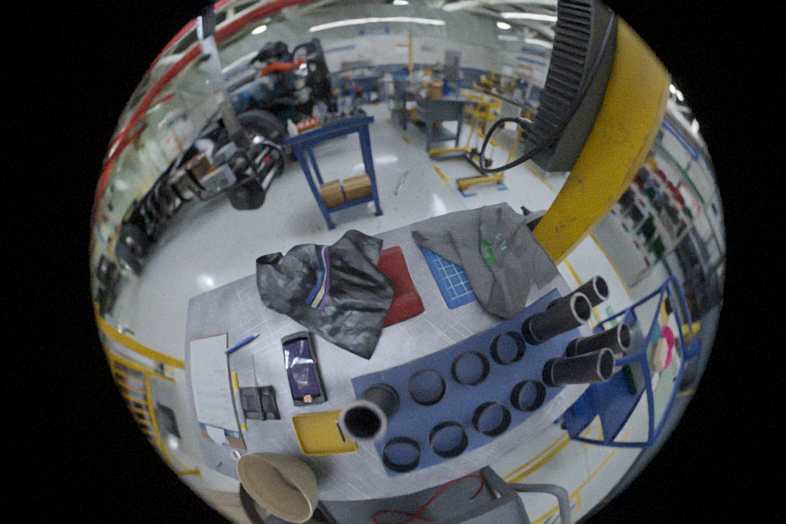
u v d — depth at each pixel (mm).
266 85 1373
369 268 356
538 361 292
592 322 1104
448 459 202
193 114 2828
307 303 359
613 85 123
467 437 207
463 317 368
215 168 749
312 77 1662
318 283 395
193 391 199
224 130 1229
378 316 348
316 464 188
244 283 407
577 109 197
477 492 301
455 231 472
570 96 197
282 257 363
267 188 1293
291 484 137
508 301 356
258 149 1151
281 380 285
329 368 311
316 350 329
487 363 283
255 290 398
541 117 300
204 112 3184
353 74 5053
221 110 649
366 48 4430
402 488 170
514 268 414
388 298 366
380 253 450
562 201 452
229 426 185
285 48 1245
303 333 331
